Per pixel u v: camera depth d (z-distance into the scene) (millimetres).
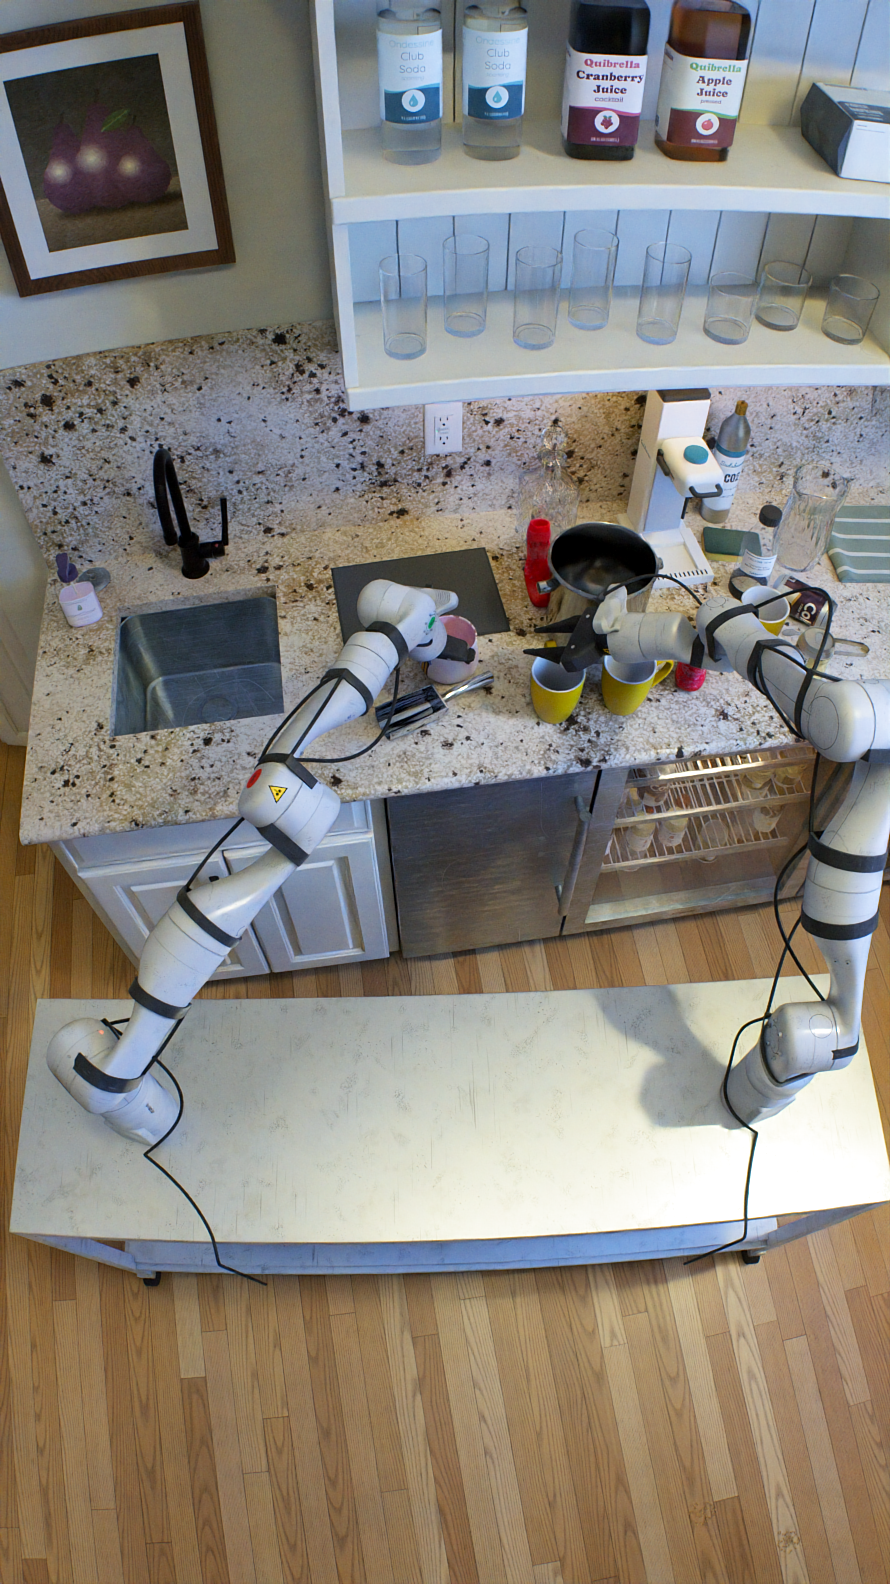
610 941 2426
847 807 1103
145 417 1594
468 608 1775
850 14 1139
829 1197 1351
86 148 1181
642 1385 1867
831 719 1028
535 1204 1357
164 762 1600
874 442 1885
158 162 1223
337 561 1846
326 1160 1390
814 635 1601
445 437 1736
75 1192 1351
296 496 1809
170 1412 1825
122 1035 1138
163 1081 1449
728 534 1861
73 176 1212
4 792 2650
